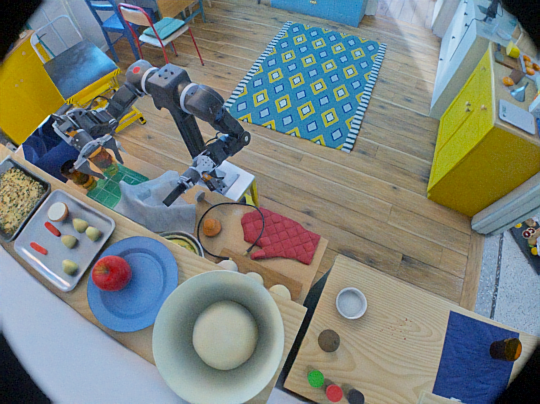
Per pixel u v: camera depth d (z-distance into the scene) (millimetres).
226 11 3282
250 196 1875
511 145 1287
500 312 1598
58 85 1753
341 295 862
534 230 1783
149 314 494
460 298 1659
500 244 1820
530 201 1382
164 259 544
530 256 1737
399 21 3180
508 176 1459
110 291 522
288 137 2287
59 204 586
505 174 1460
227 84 2604
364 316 837
